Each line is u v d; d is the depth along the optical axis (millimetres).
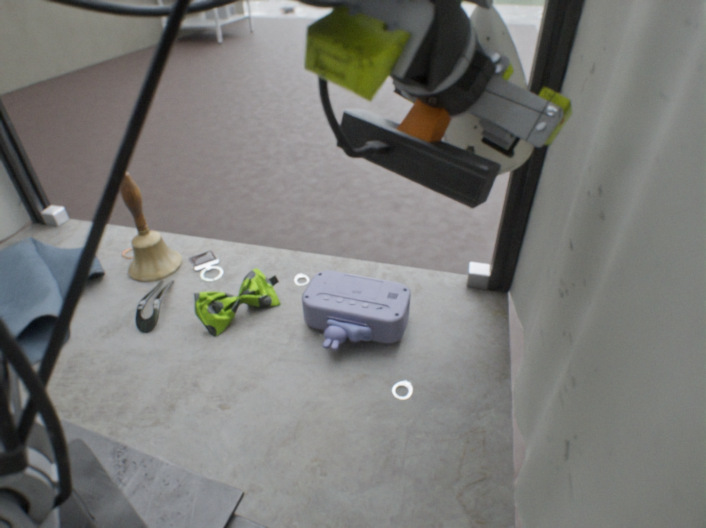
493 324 579
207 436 454
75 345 559
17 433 199
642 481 182
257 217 2270
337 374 517
